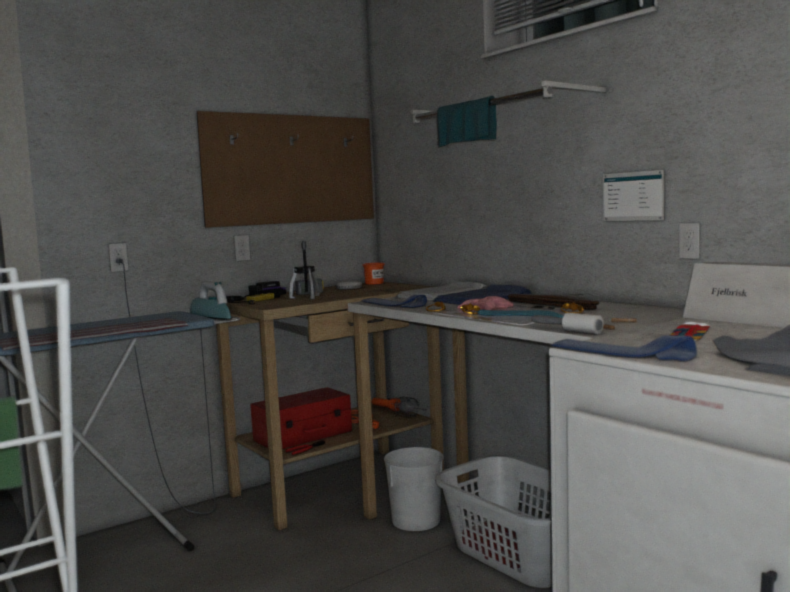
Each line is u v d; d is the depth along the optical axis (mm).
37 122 2665
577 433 1590
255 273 3255
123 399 2936
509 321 2186
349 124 3488
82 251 2798
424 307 2600
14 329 2670
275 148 3259
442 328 3308
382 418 3379
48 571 2572
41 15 2644
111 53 2807
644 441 1449
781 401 1248
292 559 2602
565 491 1682
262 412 3013
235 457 3194
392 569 2498
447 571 2466
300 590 2382
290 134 3300
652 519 1453
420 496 2763
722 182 2156
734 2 2061
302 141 3340
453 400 3300
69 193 2753
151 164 2936
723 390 1335
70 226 2764
